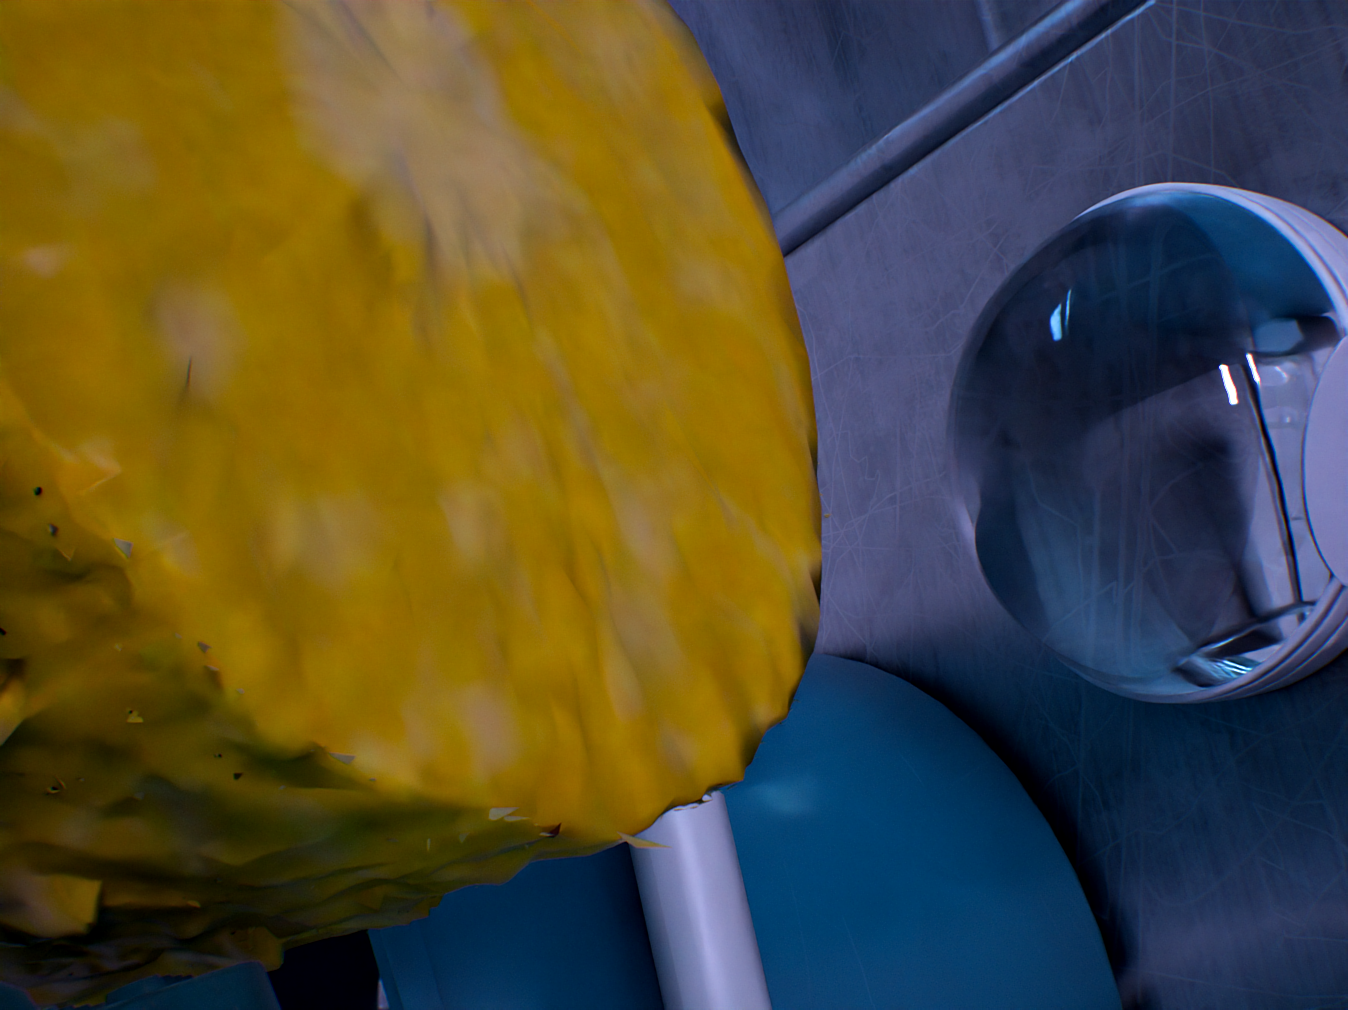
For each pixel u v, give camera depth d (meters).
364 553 0.100
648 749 0.114
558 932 0.307
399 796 0.097
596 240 0.130
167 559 0.089
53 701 0.092
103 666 0.091
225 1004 0.099
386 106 0.117
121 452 0.089
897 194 0.438
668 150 0.145
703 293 0.140
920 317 0.433
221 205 0.100
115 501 0.087
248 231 0.102
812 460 0.145
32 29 0.095
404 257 0.113
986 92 0.420
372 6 0.119
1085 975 0.381
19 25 0.094
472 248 0.119
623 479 0.123
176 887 0.105
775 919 0.337
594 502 0.119
